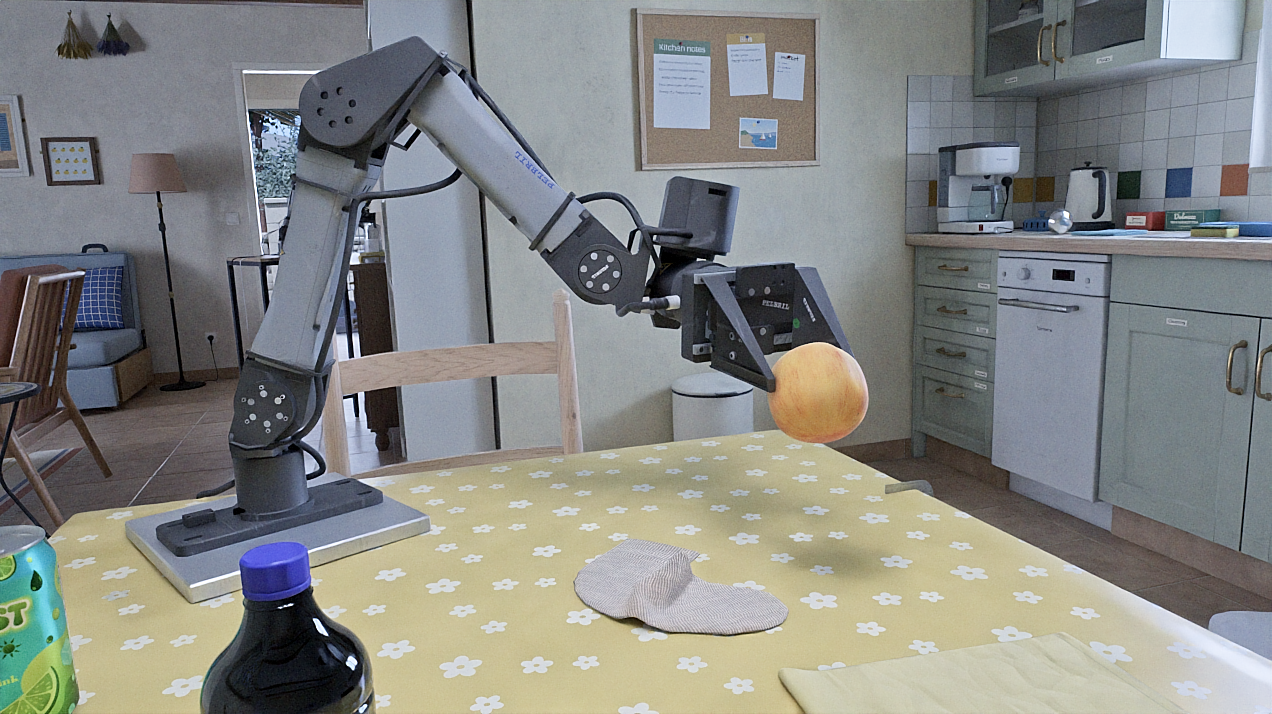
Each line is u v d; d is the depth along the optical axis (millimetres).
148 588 691
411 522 778
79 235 5571
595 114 2930
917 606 609
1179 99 2847
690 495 866
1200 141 2789
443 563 719
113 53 5437
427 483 939
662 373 3147
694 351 671
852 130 3221
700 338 674
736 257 3162
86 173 5521
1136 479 2467
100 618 640
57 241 5540
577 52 2880
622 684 524
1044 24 2960
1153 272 2349
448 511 846
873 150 3260
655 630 590
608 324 3058
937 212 3273
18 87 5351
